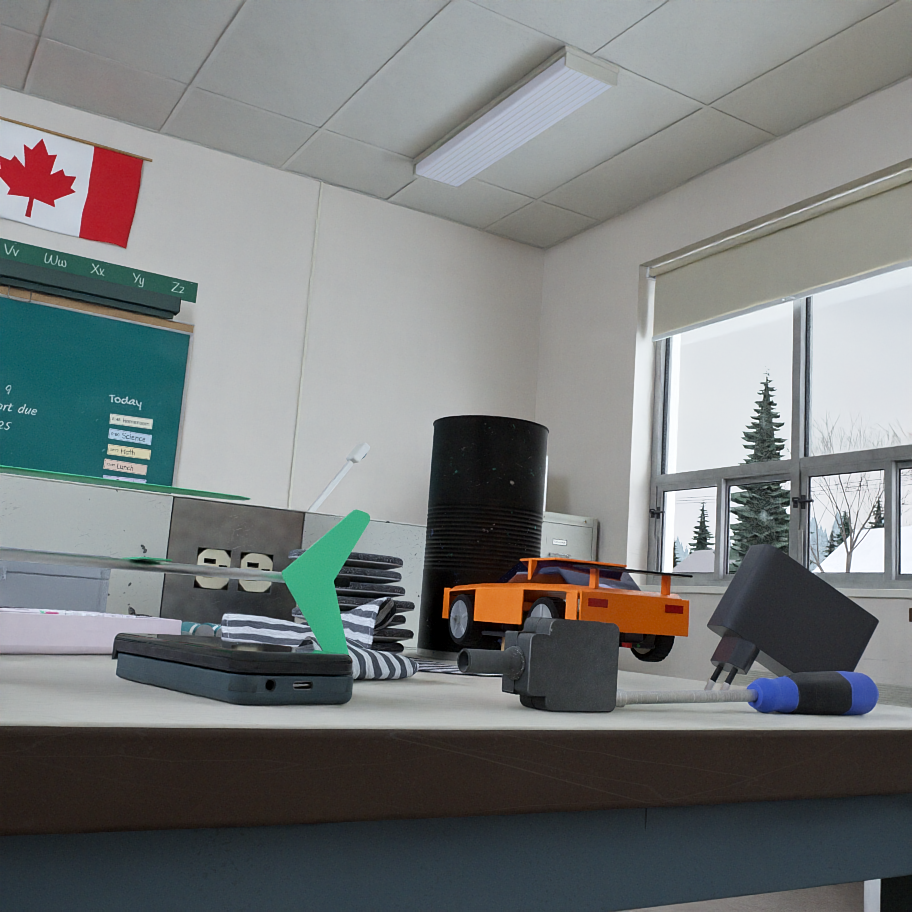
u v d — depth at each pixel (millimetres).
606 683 416
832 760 418
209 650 356
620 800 358
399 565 757
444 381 5333
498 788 332
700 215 4657
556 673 404
